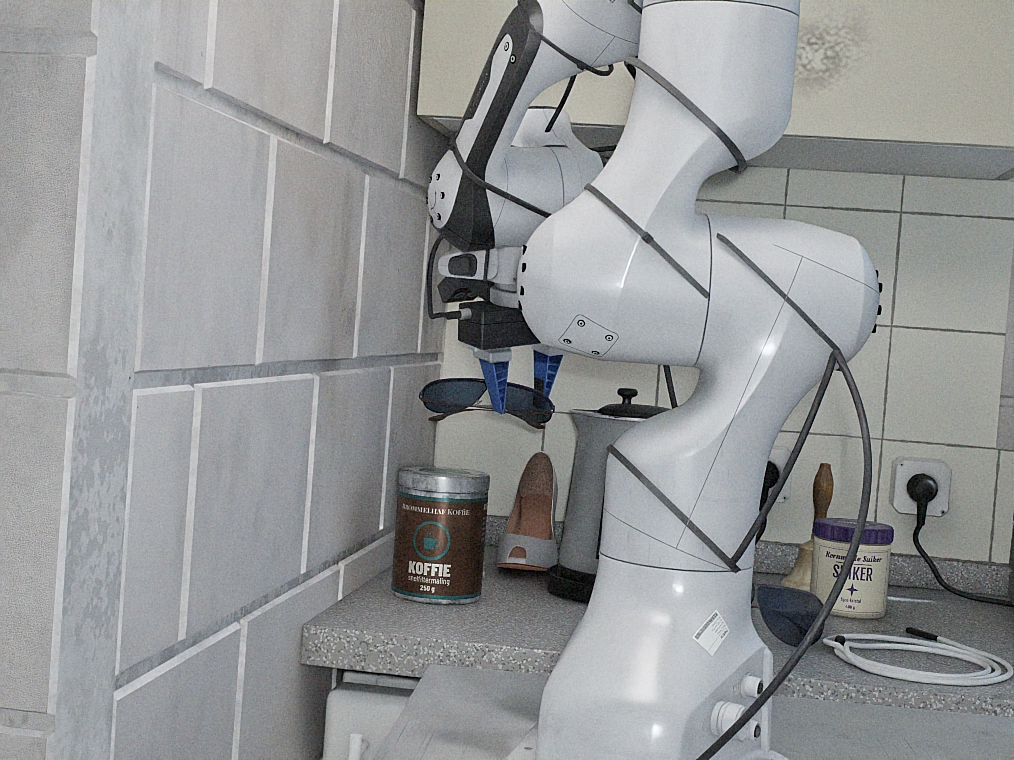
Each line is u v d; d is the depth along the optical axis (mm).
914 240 1932
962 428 1929
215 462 1168
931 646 1547
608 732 944
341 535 1576
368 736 1463
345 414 1552
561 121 1460
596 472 1673
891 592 1882
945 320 1929
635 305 999
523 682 1233
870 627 1640
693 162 993
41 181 902
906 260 1934
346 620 1476
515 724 1104
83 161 900
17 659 913
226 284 1162
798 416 1961
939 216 1926
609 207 1004
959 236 1923
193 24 1052
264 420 1283
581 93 1677
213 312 1138
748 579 1035
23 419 909
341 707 1466
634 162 1009
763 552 1959
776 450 1915
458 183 1353
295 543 1409
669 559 1006
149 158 997
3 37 909
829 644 1492
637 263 996
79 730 953
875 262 1940
